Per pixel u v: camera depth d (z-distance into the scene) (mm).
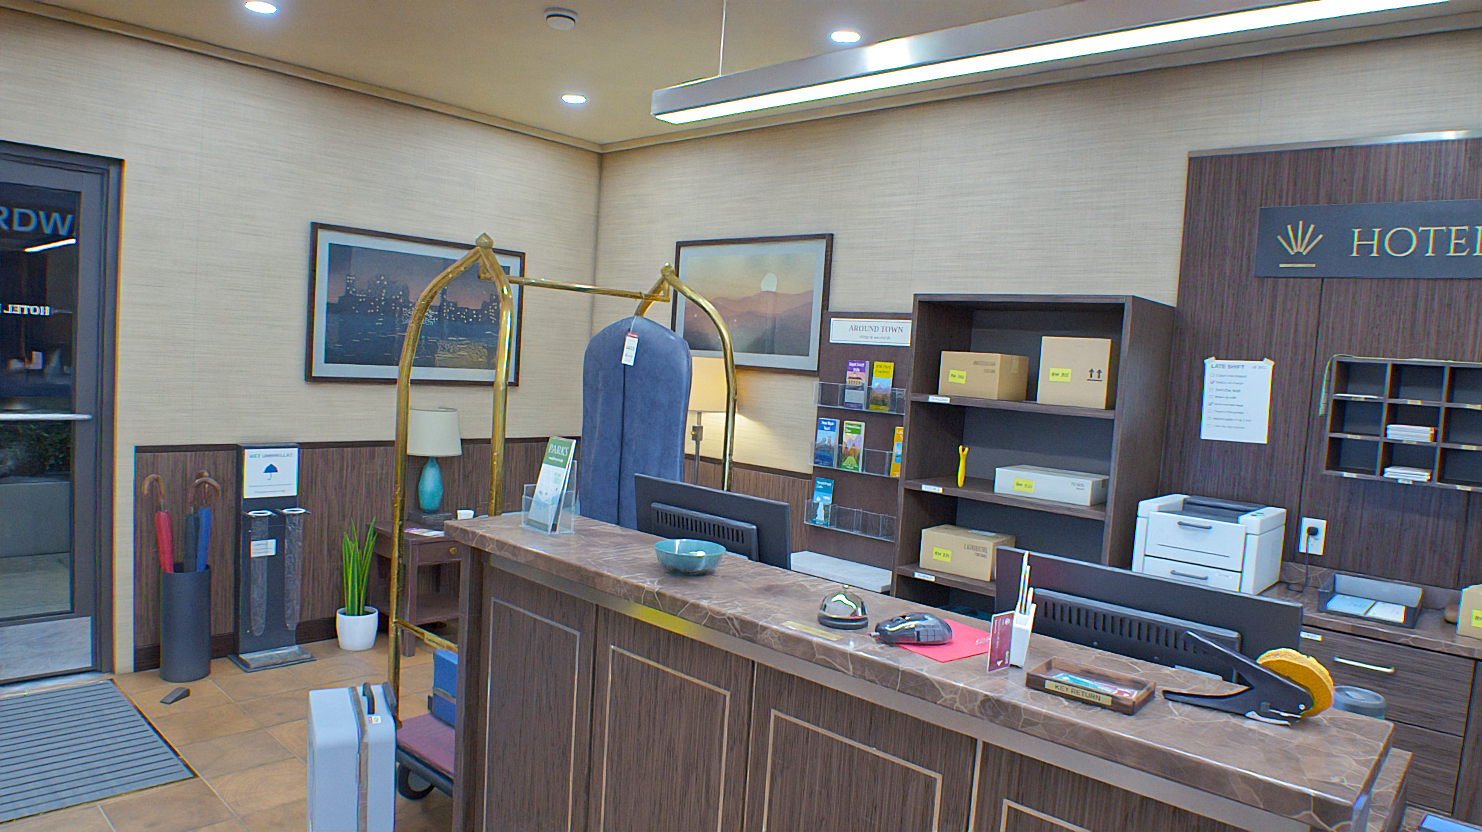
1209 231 3223
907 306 4100
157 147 3799
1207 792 1055
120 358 3778
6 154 3466
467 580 2214
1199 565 2880
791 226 4544
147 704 3596
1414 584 2811
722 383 4559
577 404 5581
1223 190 3189
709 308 3277
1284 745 1107
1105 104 3488
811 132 4455
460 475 5031
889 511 4122
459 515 4627
